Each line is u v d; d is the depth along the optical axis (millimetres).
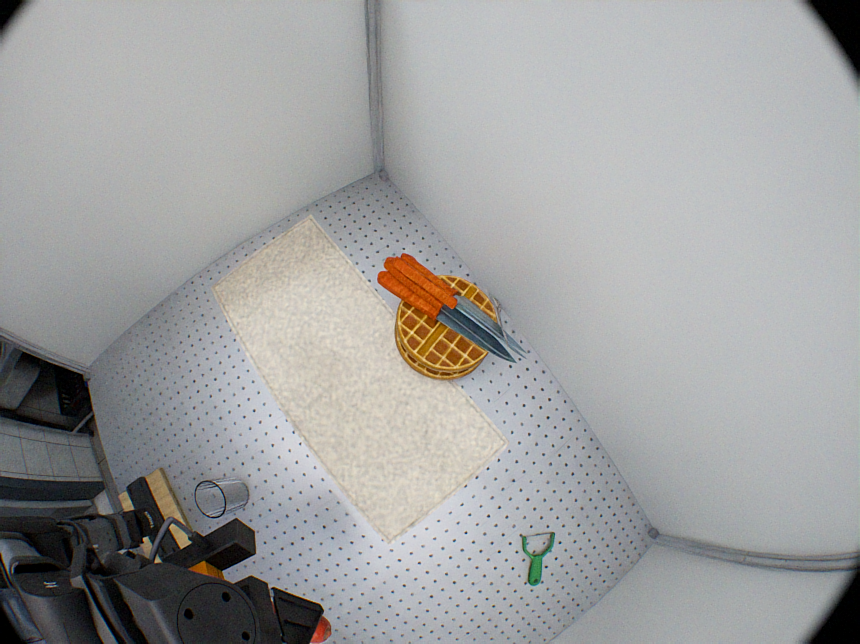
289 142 512
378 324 594
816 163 58
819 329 100
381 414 538
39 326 322
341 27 353
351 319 595
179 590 82
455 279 558
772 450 169
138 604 63
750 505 204
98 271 397
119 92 210
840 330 75
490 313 538
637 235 268
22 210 177
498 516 484
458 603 419
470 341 515
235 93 356
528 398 562
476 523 489
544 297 479
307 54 370
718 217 172
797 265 111
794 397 137
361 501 482
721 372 230
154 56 209
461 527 476
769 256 137
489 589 430
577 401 544
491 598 423
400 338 511
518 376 581
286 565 429
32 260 243
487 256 562
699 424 282
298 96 435
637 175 229
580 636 338
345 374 559
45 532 100
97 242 357
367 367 565
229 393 535
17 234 188
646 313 307
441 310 524
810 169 66
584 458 523
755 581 138
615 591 398
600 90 203
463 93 354
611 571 432
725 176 147
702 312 232
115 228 373
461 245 623
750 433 202
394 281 524
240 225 603
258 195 571
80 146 216
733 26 55
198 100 321
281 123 464
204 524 438
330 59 402
